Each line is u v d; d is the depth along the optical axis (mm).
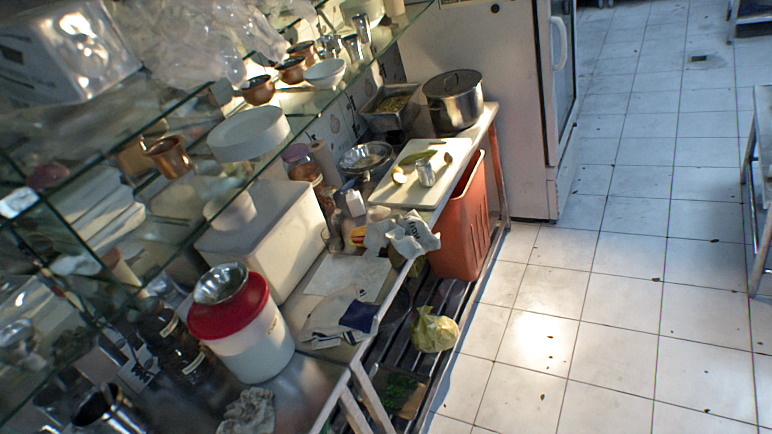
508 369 2275
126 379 1588
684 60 4011
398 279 1699
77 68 976
